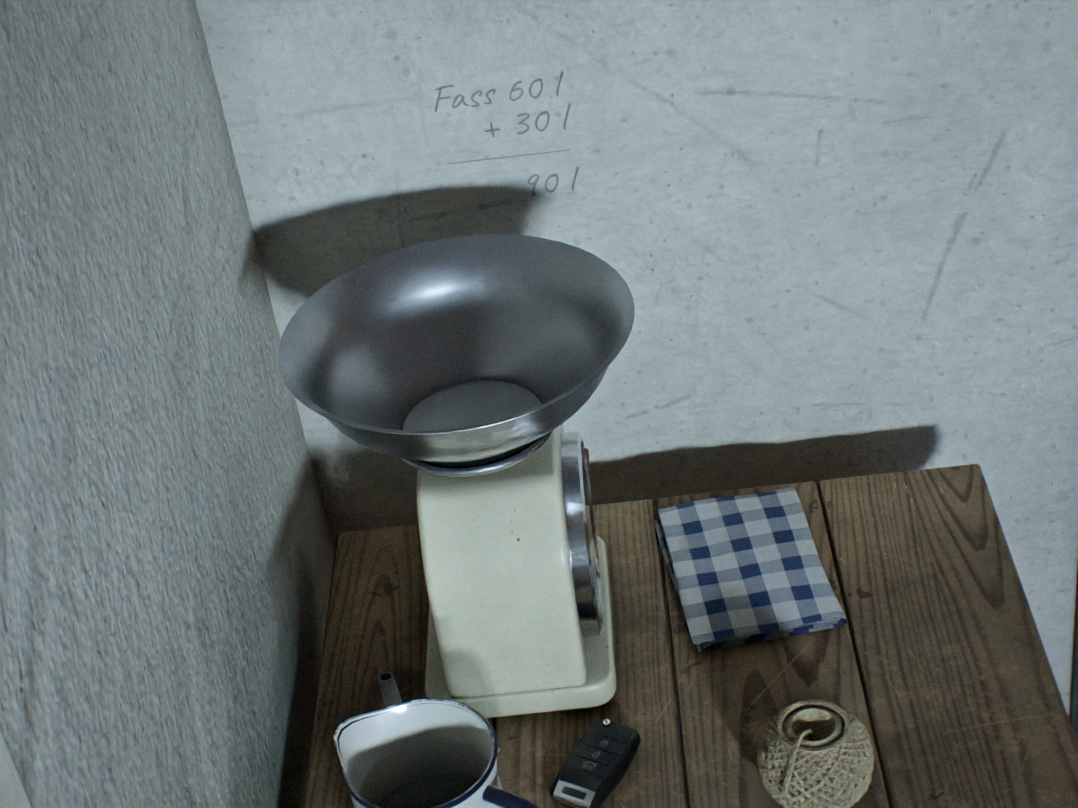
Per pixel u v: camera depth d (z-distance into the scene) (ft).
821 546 5.090
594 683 4.623
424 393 4.627
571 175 5.126
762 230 5.236
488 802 3.874
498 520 4.425
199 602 4.164
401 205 5.173
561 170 5.116
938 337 5.455
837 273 5.322
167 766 3.765
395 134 5.045
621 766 4.454
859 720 4.535
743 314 5.399
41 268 3.326
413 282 4.693
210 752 4.112
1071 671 6.247
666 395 5.563
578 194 5.161
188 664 4.012
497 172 5.117
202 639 4.154
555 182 5.138
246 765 4.429
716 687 4.692
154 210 4.159
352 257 5.269
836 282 5.340
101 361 3.627
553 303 4.628
